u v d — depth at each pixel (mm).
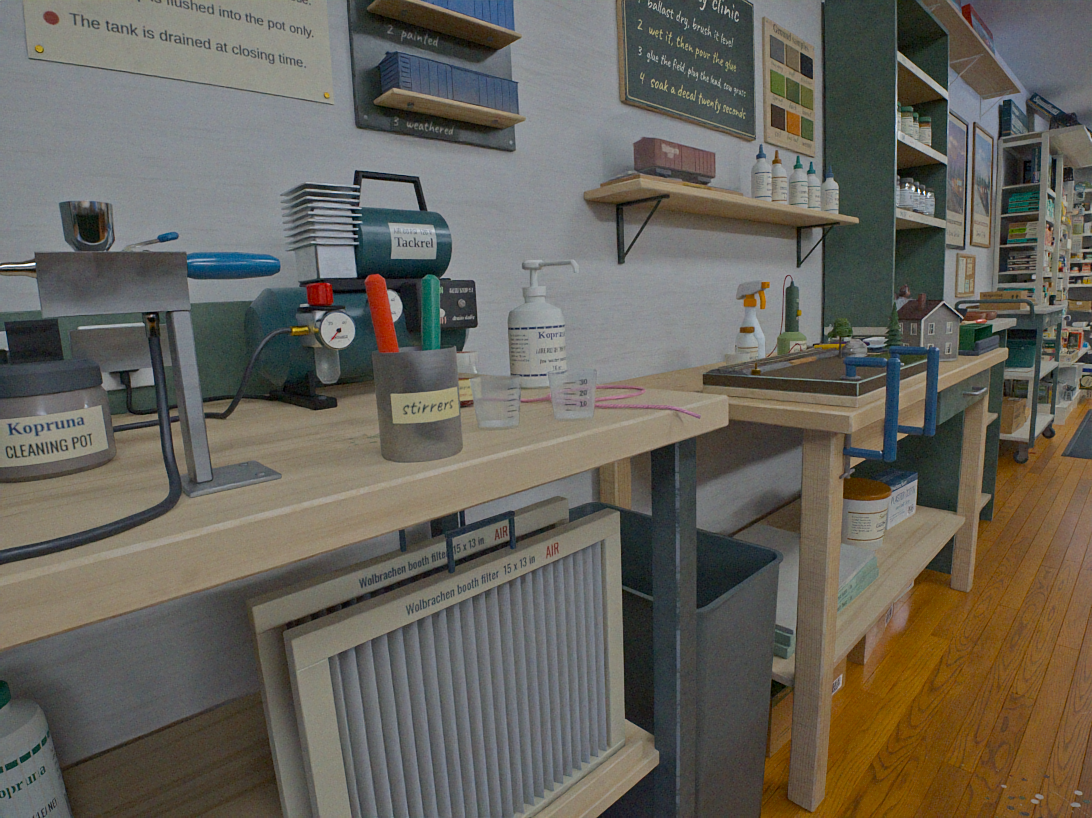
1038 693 1399
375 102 979
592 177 1365
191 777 735
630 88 1400
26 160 698
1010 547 2212
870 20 1960
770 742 1263
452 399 455
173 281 376
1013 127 4116
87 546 301
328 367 758
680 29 1509
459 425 468
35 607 272
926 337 1505
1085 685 1403
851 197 2102
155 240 373
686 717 736
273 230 909
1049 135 3887
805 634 1080
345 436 553
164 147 799
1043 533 2314
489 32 1066
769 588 971
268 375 739
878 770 1209
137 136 775
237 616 920
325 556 1012
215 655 901
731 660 910
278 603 517
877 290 2086
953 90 3269
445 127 1082
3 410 423
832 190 1932
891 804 1120
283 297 720
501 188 1194
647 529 1214
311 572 997
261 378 884
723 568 1091
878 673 1531
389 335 440
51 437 438
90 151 742
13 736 542
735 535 1853
